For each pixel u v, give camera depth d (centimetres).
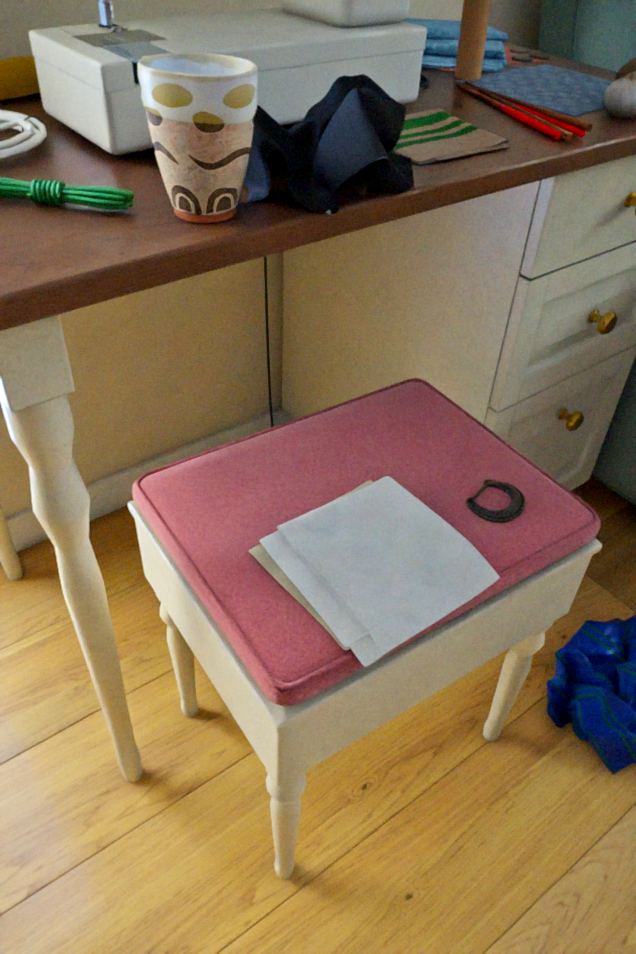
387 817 99.7
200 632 76.4
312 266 124.8
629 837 98.8
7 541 122.4
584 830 99.3
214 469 80.8
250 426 152.3
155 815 98.8
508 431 108.0
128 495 142.0
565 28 128.0
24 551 133.3
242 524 74.9
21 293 49.4
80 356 120.0
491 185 72.3
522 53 112.0
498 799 102.2
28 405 57.6
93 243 55.3
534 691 115.5
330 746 72.6
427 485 81.0
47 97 74.7
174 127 53.7
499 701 101.8
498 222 89.9
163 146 55.3
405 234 103.8
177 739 107.1
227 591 68.8
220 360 139.0
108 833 96.6
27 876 92.1
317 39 73.8
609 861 96.3
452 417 90.1
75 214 59.2
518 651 93.6
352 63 77.7
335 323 125.8
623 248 99.2
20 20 88.7
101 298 53.2
